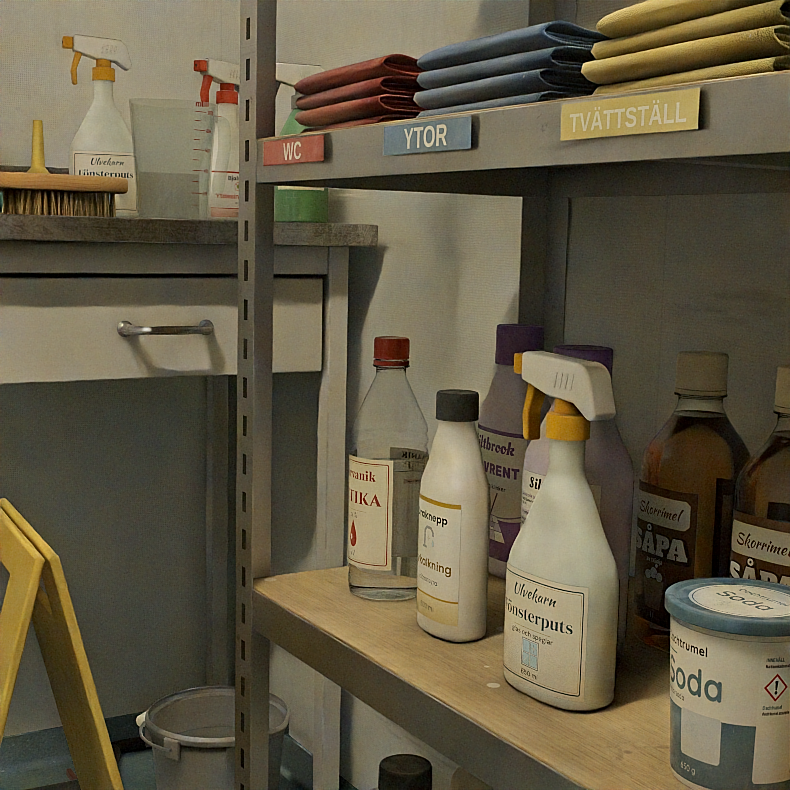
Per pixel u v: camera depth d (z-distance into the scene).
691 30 0.740
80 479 2.039
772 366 1.139
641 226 1.280
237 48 2.090
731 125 0.666
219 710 1.890
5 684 1.145
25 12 1.906
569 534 0.918
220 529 2.128
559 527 0.924
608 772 0.819
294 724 2.040
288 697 2.055
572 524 0.919
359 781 1.857
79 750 1.370
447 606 1.071
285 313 1.697
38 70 1.926
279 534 2.056
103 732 1.191
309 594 1.211
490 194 1.359
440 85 0.980
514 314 1.474
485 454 1.294
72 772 1.987
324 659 1.104
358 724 1.852
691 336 1.226
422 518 1.095
